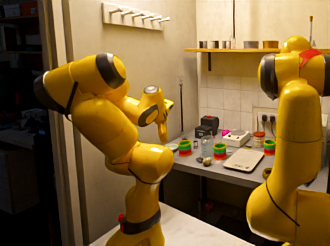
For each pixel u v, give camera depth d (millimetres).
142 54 1243
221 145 1276
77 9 929
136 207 755
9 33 2414
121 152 666
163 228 922
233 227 1480
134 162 736
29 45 2208
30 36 2496
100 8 1017
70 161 929
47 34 863
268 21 1486
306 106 453
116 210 1135
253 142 1460
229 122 1669
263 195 506
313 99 460
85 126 572
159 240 820
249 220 506
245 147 1381
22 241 1726
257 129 1590
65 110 573
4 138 1719
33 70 2544
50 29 868
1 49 2764
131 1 1164
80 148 971
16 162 1923
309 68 523
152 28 1279
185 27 1575
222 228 1471
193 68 1682
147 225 774
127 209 763
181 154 1245
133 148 764
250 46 1366
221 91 1666
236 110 1637
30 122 1959
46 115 2153
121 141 650
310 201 497
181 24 1535
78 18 934
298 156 456
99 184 1048
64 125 903
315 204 490
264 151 1288
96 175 1033
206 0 1640
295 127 453
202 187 1730
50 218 1655
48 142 1509
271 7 1469
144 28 1242
